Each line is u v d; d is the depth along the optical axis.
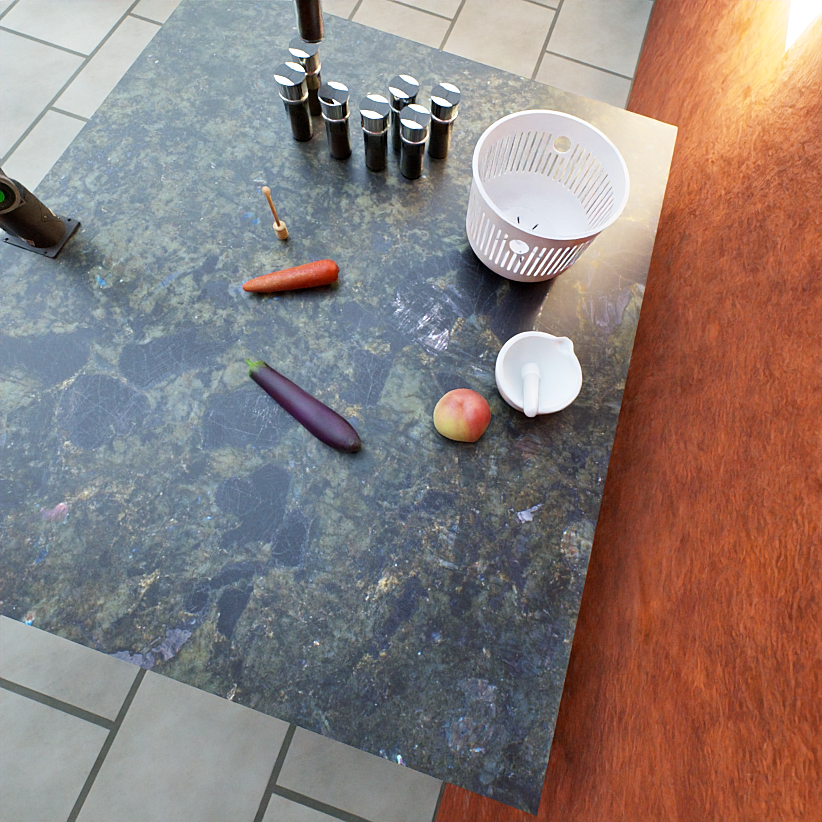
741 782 0.391
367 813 1.126
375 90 0.851
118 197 0.739
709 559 0.521
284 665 0.558
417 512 0.625
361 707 0.551
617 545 0.734
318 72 0.747
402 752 0.540
